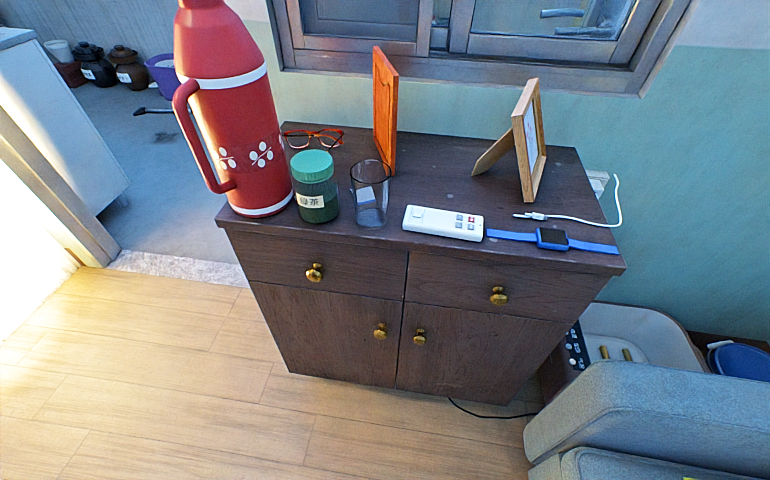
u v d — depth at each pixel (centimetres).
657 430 65.1
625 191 88.5
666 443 68.5
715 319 119.1
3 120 114.3
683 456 72.3
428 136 83.9
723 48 64.4
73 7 260.8
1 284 128.2
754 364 115.4
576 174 74.1
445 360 91.2
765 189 82.8
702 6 60.5
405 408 116.9
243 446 108.3
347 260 66.9
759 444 62.7
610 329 127.5
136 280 151.7
